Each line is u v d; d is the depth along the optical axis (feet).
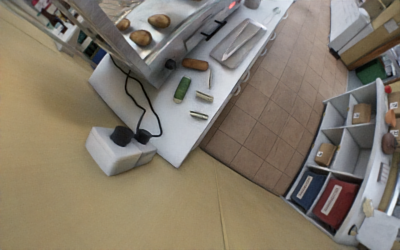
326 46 4.997
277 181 3.992
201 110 1.345
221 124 4.291
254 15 1.580
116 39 0.491
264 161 4.108
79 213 0.207
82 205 0.241
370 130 1.794
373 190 1.107
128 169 0.672
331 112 3.988
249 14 1.581
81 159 0.410
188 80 1.313
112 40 0.472
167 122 1.325
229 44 1.462
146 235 0.336
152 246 0.300
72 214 0.182
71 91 0.778
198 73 1.406
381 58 3.225
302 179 3.507
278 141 4.208
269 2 1.669
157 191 0.695
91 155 0.491
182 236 0.445
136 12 1.108
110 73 1.422
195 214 0.697
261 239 0.699
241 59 1.406
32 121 0.231
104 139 0.524
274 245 0.652
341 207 1.528
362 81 4.638
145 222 0.401
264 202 1.980
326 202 2.037
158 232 0.390
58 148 0.315
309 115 4.356
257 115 4.340
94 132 0.510
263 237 0.740
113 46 0.539
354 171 2.381
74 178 0.297
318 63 4.759
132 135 0.691
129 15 1.104
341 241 0.972
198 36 1.277
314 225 1.772
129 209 0.408
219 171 2.505
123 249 0.215
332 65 4.792
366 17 1.969
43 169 0.186
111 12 5.422
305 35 5.032
